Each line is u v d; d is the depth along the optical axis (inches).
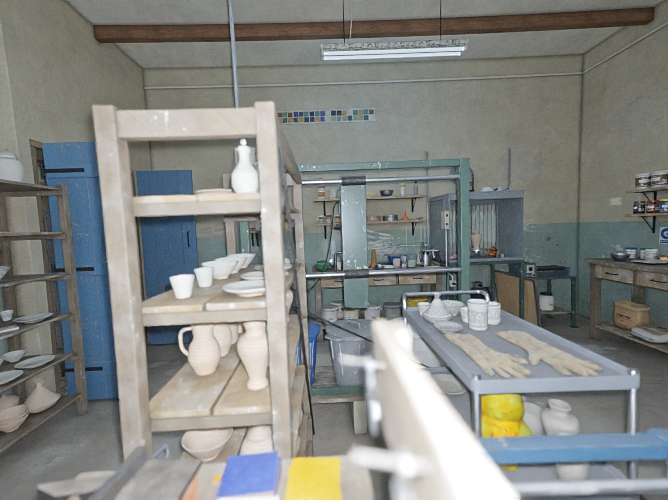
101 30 119.87
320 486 23.18
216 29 120.71
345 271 71.22
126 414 30.33
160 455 73.18
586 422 79.30
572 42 144.79
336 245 159.35
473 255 145.20
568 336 135.53
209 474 25.91
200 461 23.80
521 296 137.68
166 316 31.53
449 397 57.32
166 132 28.86
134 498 20.85
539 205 160.42
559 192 160.17
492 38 137.91
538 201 160.26
